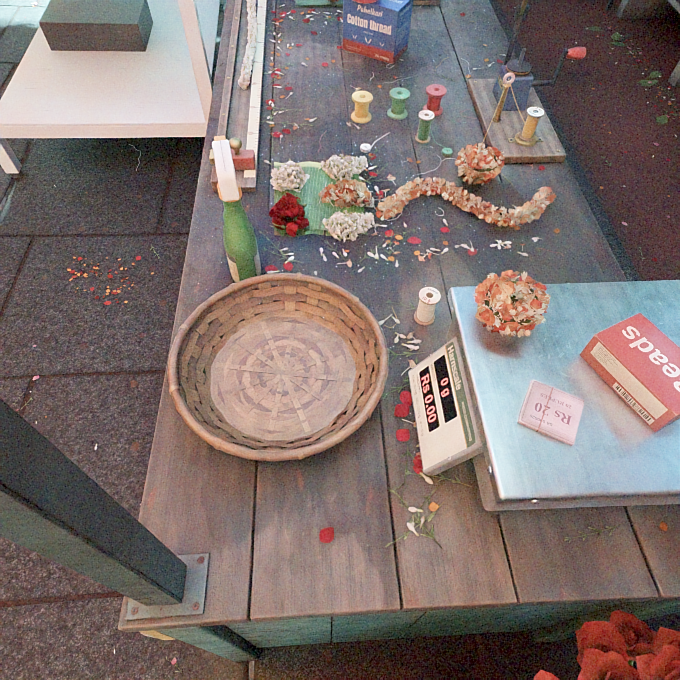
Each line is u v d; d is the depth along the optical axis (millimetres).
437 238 938
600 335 601
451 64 1308
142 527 457
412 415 724
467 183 1033
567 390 608
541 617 933
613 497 542
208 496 650
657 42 2921
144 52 2265
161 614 569
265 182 1020
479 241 935
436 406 671
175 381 677
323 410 717
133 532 436
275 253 901
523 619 947
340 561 608
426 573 604
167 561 527
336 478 667
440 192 995
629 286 708
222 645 832
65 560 385
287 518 635
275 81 1240
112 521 394
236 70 1240
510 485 538
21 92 2047
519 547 624
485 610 806
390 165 1061
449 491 661
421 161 1072
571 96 2588
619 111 2515
